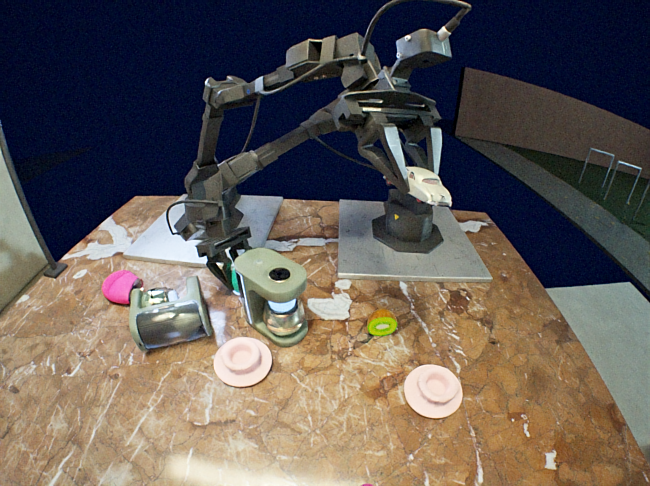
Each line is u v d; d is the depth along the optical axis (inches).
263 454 12.27
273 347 18.76
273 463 11.88
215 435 12.87
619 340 51.48
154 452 11.25
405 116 12.36
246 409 14.57
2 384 11.31
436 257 27.45
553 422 12.48
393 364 17.76
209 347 18.22
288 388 16.07
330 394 15.83
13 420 9.66
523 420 13.10
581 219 118.67
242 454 12.13
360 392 15.97
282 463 11.93
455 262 26.77
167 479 10.13
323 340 19.51
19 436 9.03
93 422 11.69
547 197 141.62
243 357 17.37
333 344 19.22
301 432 13.59
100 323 18.45
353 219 33.52
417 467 11.64
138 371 15.58
